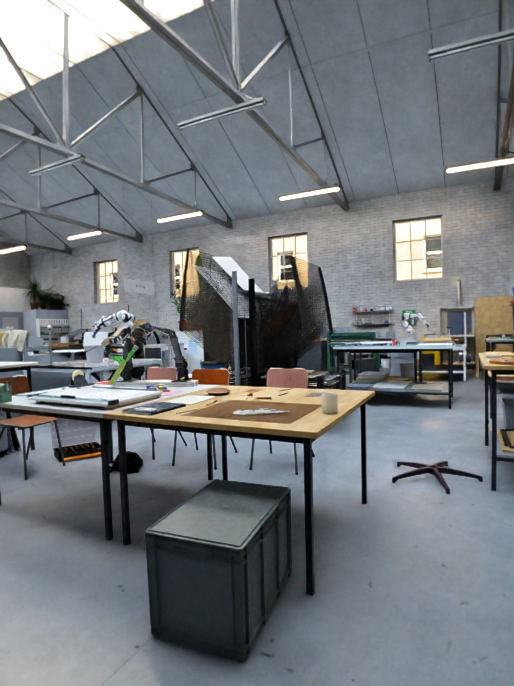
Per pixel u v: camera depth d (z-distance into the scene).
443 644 1.477
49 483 3.296
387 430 4.735
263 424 1.898
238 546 1.434
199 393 2.919
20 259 18.326
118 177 9.398
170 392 2.988
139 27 8.648
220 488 1.990
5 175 13.953
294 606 1.740
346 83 9.014
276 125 10.335
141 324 2.938
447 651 1.441
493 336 7.932
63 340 17.000
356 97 9.261
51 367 5.451
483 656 1.405
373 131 9.952
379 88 8.965
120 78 9.918
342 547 2.215
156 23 4.622
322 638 1.543
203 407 2.371
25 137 7.278
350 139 10.283
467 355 10.902
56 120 11.432
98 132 11.570
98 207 13.815
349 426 4.995
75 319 17.451
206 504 1.806
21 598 1.813
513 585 1.799
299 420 1.959
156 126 11.037
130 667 1.419
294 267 4.717
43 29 8.521
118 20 8.406
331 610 1.704
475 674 1.329
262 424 1.899
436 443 4.131
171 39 4.918
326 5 7.693
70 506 2.840
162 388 3.031
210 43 8.776
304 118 10.006
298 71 8.982
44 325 16.632
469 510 2.590
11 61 7.068
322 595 1.808
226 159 11.630
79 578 1.975
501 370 2.836
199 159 11.812
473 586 1.813
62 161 8.141
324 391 2.844
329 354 10.178
